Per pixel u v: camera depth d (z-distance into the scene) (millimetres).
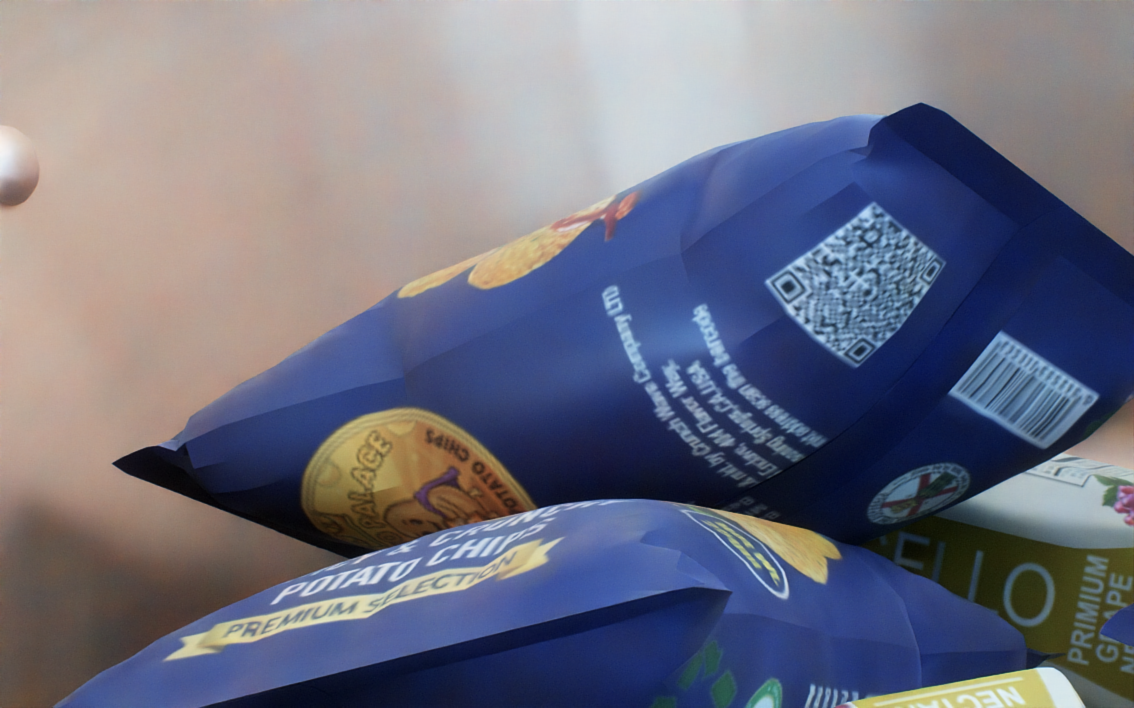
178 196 458
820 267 372
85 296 438
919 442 408
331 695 331
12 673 391
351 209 486
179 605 445
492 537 352
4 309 420
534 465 399
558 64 507
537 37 504
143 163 452
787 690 346
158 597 440
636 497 401
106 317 441
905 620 393
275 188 474
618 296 388
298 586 361
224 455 415
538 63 505
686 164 396
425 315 410
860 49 523
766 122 523
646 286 386
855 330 380
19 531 408
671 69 515
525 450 398
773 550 361
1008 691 348
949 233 378
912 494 417
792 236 371
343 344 417
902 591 401
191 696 342
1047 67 524
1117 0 520
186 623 446
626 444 394
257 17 471
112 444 437
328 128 482
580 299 392
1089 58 523
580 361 391
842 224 368
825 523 417
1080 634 446
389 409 409
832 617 368
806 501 408
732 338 381
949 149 369
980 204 381
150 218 452
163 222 455
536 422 396
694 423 389
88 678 414
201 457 417
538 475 400
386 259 491
